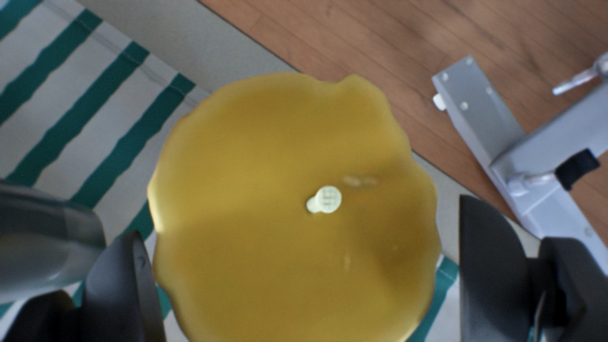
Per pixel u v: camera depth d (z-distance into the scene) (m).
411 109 1.083
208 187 0.084
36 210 0.121
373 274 0.086
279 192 0.086
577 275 0.067
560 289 0.074
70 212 0.149
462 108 0.936
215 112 0.087
